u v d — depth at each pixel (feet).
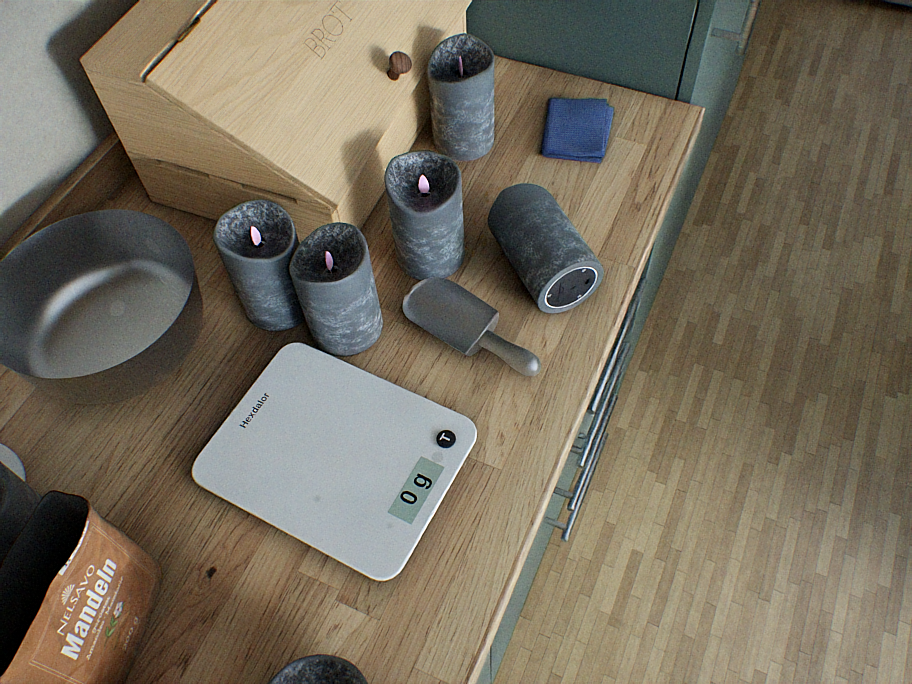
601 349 2.637
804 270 6.529
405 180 2.623
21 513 2.047
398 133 3.010
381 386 2.520
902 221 6.780
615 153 3.139
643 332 6.249
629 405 5.897
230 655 2.142
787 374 5.995
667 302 6.400
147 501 2.396
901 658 4.867
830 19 8.328
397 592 2.219
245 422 2.464
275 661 2.129
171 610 2.213
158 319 2.761
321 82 2.757
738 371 6.024
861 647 4.910
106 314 2.781
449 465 2.361
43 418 2.567
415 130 3.164
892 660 4.863
